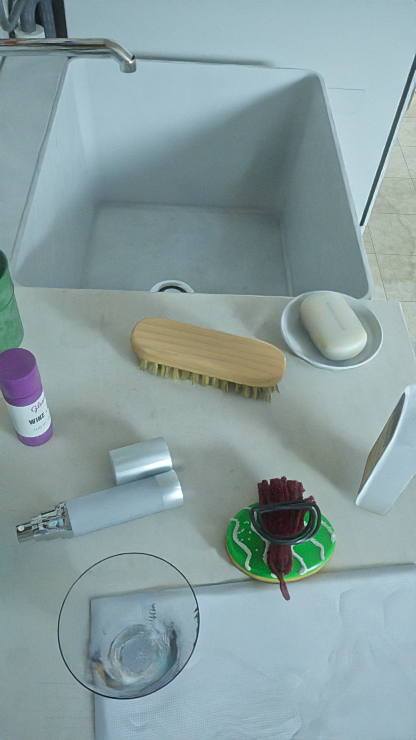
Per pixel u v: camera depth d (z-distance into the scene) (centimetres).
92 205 131.2
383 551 54.9
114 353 66.9
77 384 64.1
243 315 71.4
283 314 68.6
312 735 45.7
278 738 45.4
